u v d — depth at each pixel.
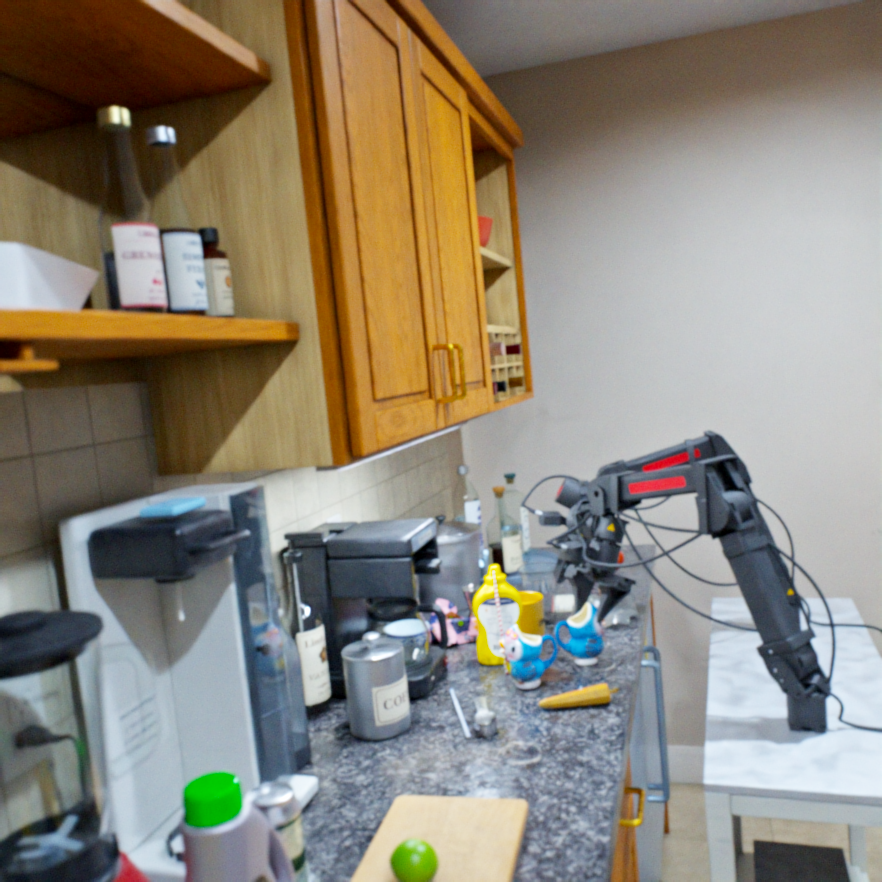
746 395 2.646
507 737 1.297
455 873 0.937
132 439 1.156
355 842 1.047
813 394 2.590
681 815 2.639
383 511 2.059
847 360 2.551
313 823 1.101
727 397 2.663
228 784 0.763
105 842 0.791
